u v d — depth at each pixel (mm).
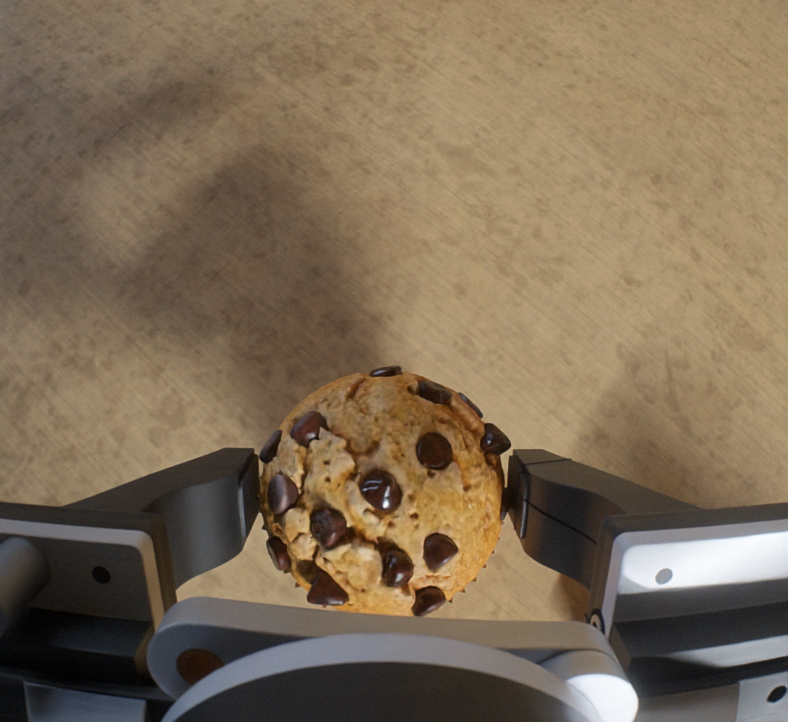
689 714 65
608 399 205
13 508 81
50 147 213
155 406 186
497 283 214
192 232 207
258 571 174
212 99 227
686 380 211
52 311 192
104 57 230
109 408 184
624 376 208
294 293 204
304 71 236
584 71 255
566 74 253
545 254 220
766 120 264
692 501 196
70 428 181
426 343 204
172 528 117
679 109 256
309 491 131
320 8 250
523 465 139
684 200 238
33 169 209
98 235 203
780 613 75
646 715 66
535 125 241
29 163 210
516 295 213
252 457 146
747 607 78
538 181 231
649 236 229
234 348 196
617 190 235
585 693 54
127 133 218
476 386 201
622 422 203
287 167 220
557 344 209
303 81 235
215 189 214
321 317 202
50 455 177
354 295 206
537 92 247
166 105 224
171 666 58
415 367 201
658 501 112
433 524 129
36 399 182
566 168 235
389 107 235
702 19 284
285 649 51
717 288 226
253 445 186
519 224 223
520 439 197
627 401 205
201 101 226
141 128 219
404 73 242
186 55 234
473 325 208
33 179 208
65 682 69
